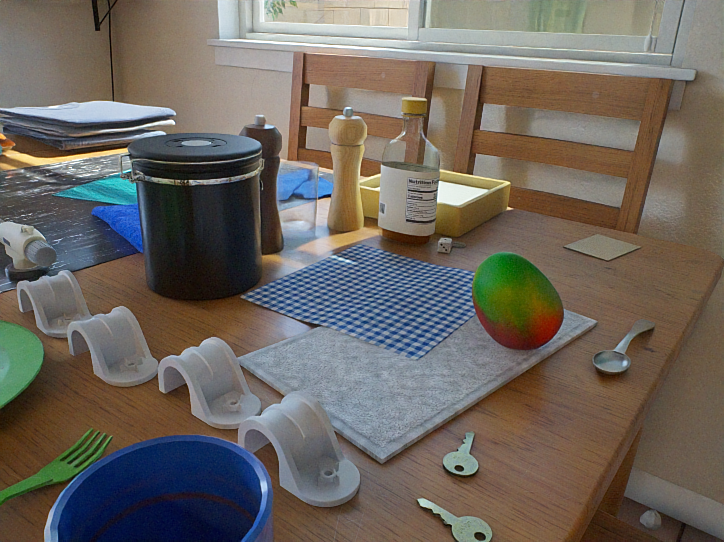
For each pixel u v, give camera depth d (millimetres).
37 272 647
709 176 1136
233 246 603
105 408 437
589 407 460
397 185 762
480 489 374
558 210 1241
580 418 447
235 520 271
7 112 1326
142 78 2116
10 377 439
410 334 549
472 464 391
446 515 349
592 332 577
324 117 1554
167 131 2115
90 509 242
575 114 1253
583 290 671
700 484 1314
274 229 737
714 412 1253
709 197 1146
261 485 237
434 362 506
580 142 1263
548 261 752
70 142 1213
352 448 406
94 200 923
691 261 771
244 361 497
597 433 431
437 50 1486
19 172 1073
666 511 1368
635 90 1105
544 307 492
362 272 694
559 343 545
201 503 274
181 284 601
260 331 555
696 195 1158
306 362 499
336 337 541
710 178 1135
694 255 793
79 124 1211
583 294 661
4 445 396
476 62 1321
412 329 558
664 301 651
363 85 1484
